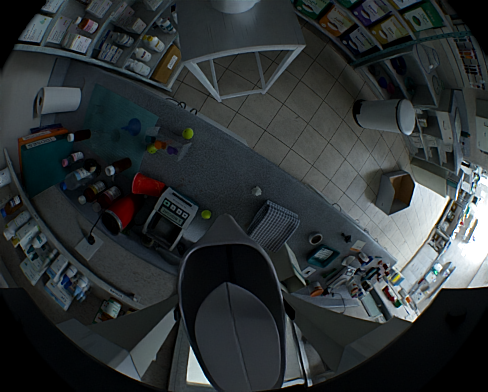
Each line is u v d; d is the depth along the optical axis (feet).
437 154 3.066
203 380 2.210
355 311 2.988
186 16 0.896
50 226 0.833
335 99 3.950
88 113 1.198
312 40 3.168
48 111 0.614
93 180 1.569
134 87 1.208
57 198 1.158
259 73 3.649
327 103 4.007
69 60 0.698
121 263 1.443
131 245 1.724
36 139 0.601
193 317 0.234
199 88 3.724
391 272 7.155
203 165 1.611
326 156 4.665
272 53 3.400
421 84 2.041
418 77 1.952
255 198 1.789
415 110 2.648
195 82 3.643
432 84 1.332
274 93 3.892
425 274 6.622
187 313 0.208
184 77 3.554
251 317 0.194
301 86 3.813
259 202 1.811
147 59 2.097
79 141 1.321
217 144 1.537
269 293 0.289
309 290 2.525
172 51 2.480
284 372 0.170
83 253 1.078
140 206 1.622
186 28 0.970
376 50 2.437
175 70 3.130
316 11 2.117
